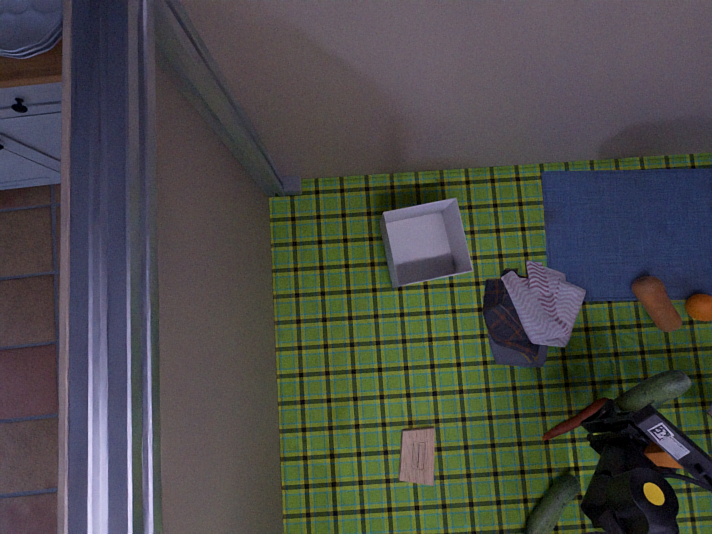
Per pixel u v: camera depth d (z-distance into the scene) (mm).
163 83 411
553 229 914
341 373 887
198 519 427
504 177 930
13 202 1757
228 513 521
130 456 244
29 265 1728
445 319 897
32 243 1738
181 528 387
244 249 685
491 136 747
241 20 400
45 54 941
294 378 887
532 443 869
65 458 243
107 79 268
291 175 900
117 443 244
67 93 267
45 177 1608
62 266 255
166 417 371
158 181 386
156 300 288
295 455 870
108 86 267
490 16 418
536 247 912
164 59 391
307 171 879
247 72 490
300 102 572
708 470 491
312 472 866
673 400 876
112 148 263
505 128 714
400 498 859
